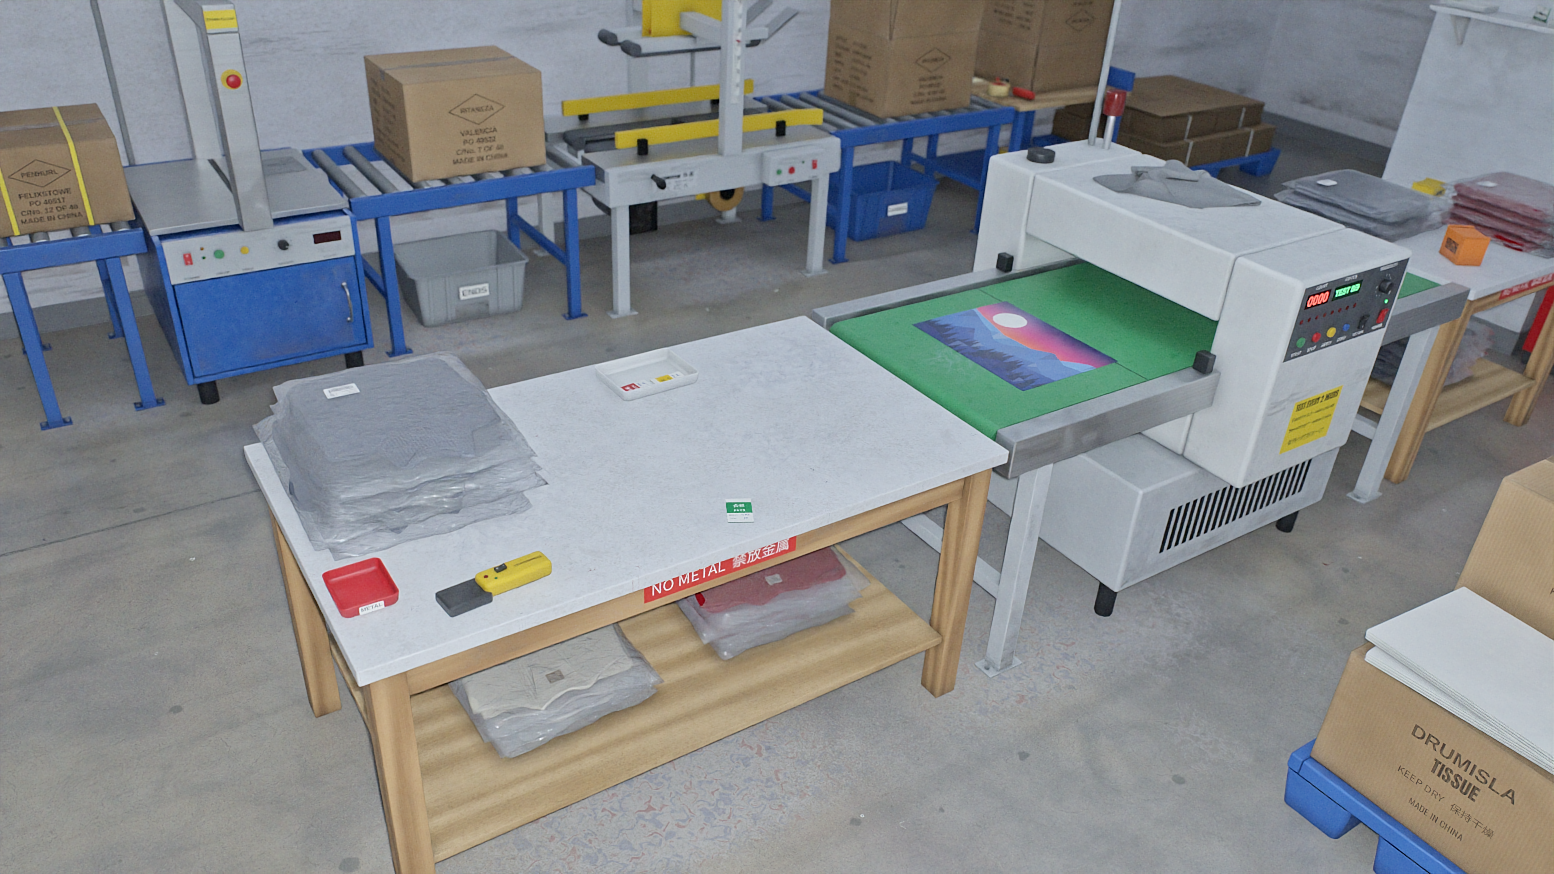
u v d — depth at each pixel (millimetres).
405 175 4170
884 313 3076
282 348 3875
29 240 4083
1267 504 3282
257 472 2279
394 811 2014
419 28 4489
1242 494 3170
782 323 2996
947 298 3183
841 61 5243
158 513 3320
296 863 2328
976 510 2567
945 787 2589
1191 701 2871
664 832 2442
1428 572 3395
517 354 4285
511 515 2198
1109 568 3027
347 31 4350
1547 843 2122
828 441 2495
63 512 3300
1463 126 4669
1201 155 6276
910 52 5021
